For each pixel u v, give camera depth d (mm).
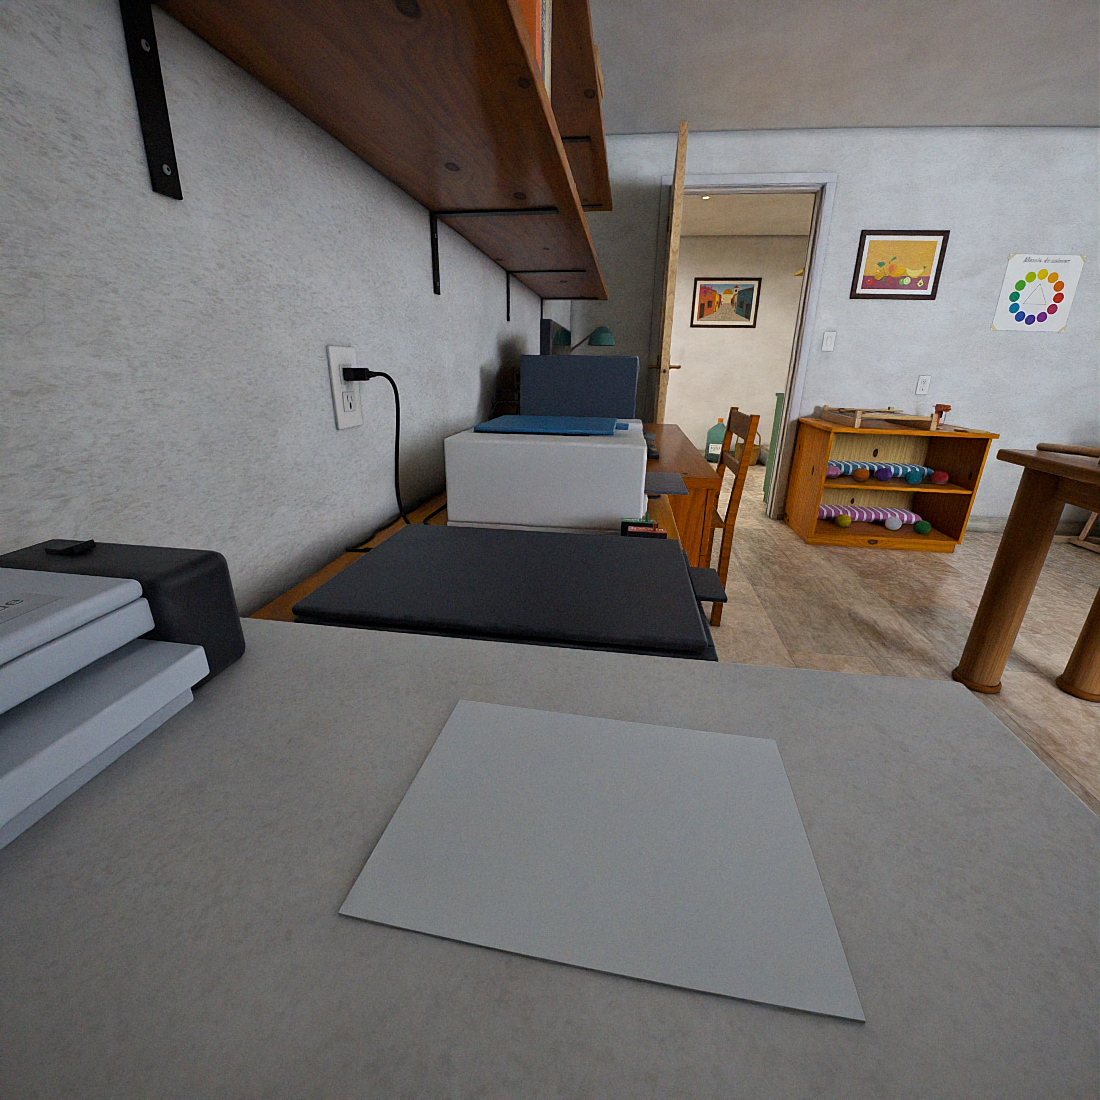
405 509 983
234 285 521
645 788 204
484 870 169
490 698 261
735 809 194
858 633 2047
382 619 454
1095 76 2154
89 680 211
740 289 5337
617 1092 117
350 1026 128
